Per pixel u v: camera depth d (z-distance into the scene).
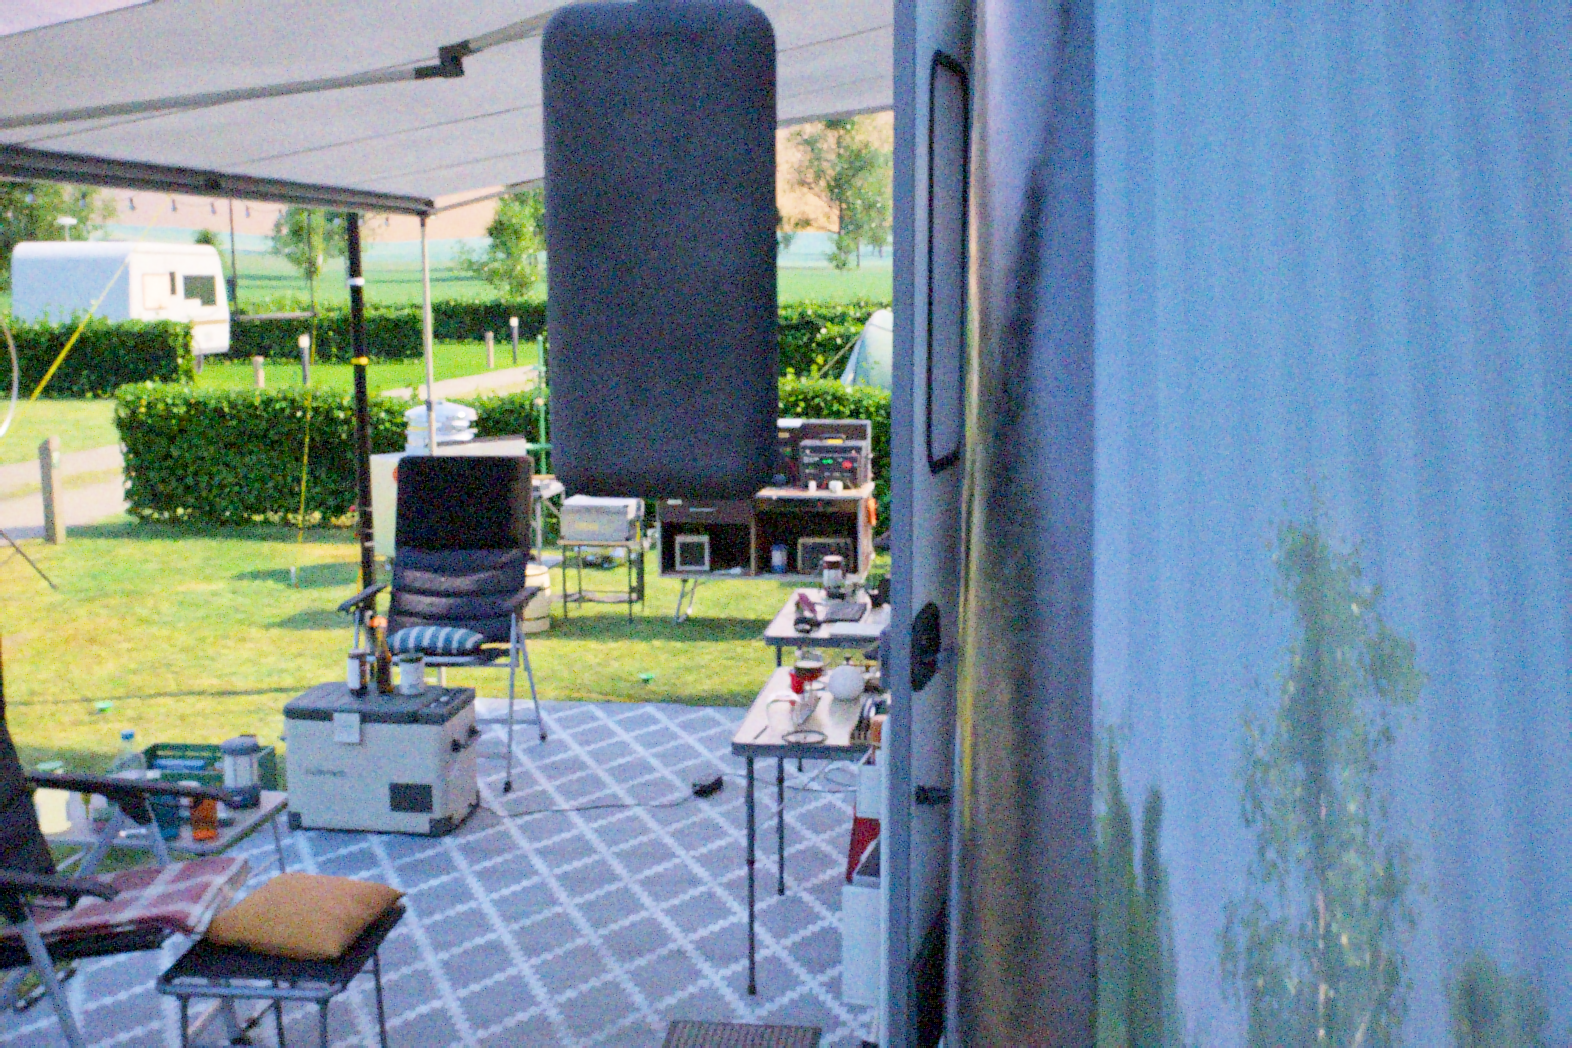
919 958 2.757
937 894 2.939
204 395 11.773
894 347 2.544
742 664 7.774
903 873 2.667
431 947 4.491
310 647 8.126
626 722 6.752
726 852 5.220
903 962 2.690
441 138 5.060
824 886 4.928
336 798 5.408
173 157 4.604
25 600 9.375
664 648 8.062
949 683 2.973
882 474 11.075
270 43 3.294
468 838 5.361
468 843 5.313
